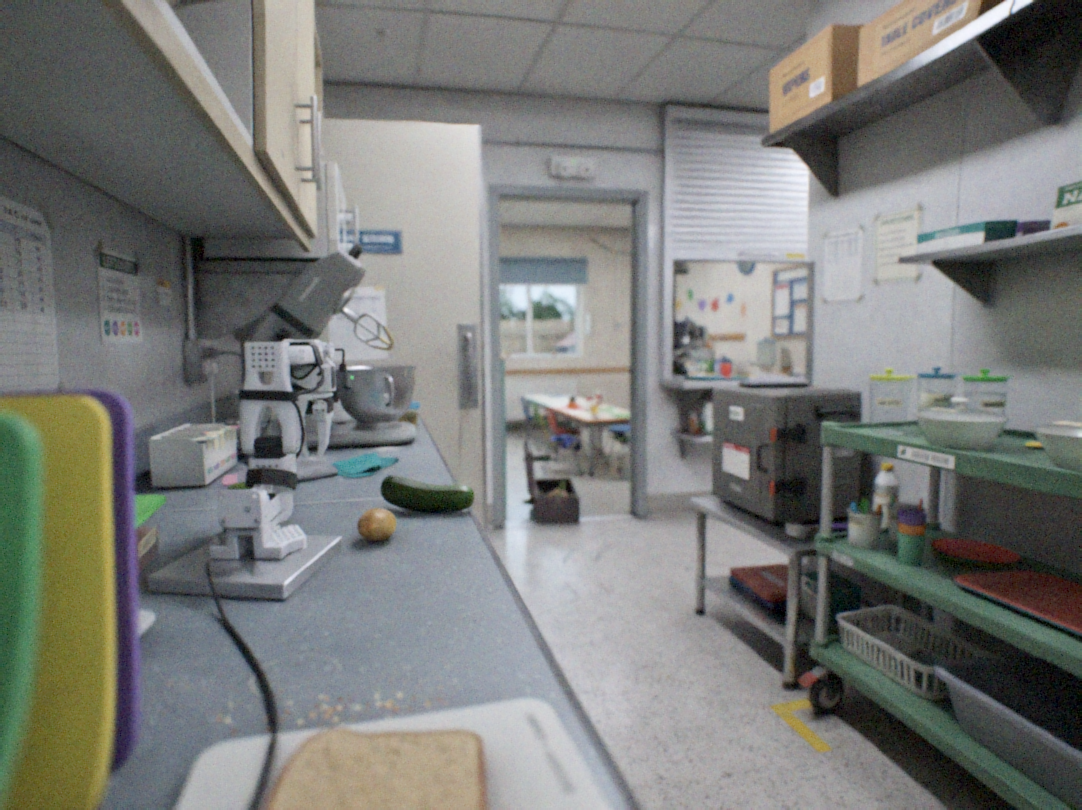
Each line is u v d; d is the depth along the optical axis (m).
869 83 1.898
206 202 1.220
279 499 0.771
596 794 0.338
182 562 0.696
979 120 1.880
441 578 0.690
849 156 2.389
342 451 1.509
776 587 2.357
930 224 2.039
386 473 1.246
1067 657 1.246
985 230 1.604
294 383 1.563
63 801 0.318
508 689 0.468
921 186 2.067
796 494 2.212
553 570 3.159
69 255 0.979
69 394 0.364
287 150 1.138
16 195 0.851
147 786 0.365
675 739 1.793
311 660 0.512
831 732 1.797
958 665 1.555
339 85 3.480
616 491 4.783
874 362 2.314
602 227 8.118
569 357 8.163
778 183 4.063
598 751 0.392
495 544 3.571
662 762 1.692
